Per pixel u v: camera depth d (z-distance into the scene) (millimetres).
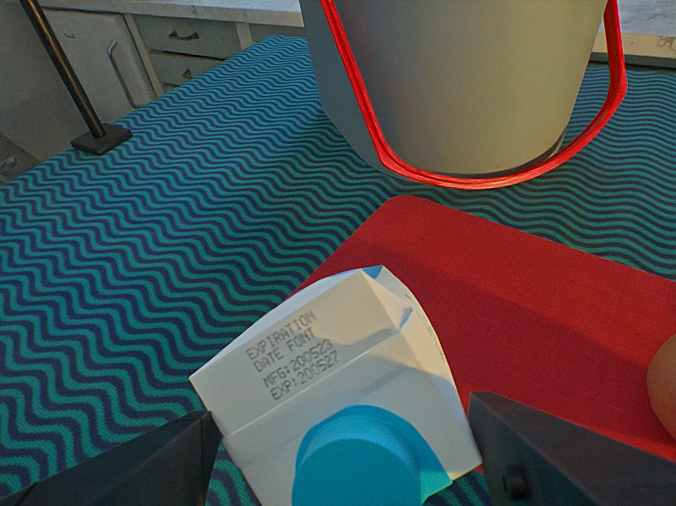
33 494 72
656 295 349
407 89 417
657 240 396
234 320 378
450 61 384
